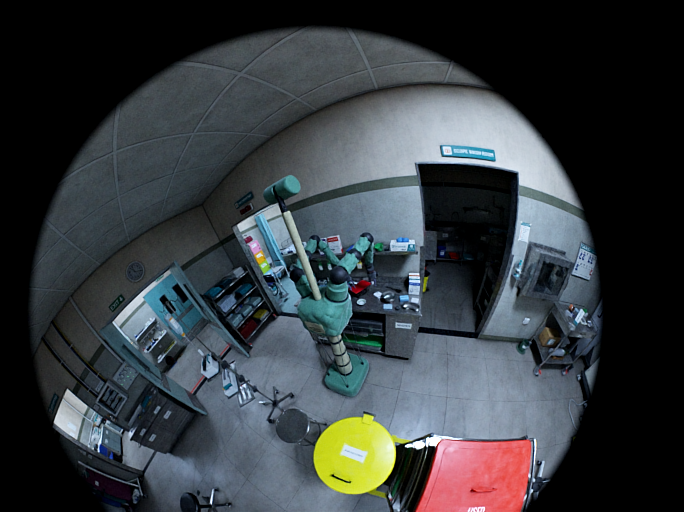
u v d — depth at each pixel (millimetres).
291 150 1088
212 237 2477
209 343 3609
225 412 1930
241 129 679
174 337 3620
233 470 1196
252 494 941
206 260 2464
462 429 879
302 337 2736
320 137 905
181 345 3820
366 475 508
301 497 894
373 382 1728
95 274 768
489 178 1269
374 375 1794
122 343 1085
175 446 1463
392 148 764
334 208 1430
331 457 638
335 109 634
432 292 2484
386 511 590
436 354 1647
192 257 2218
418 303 1329
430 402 1268
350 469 557
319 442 731
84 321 639
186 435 1645
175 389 1723
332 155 1019
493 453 232
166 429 1405
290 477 1094
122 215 623
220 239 2604
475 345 1440
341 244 1705
